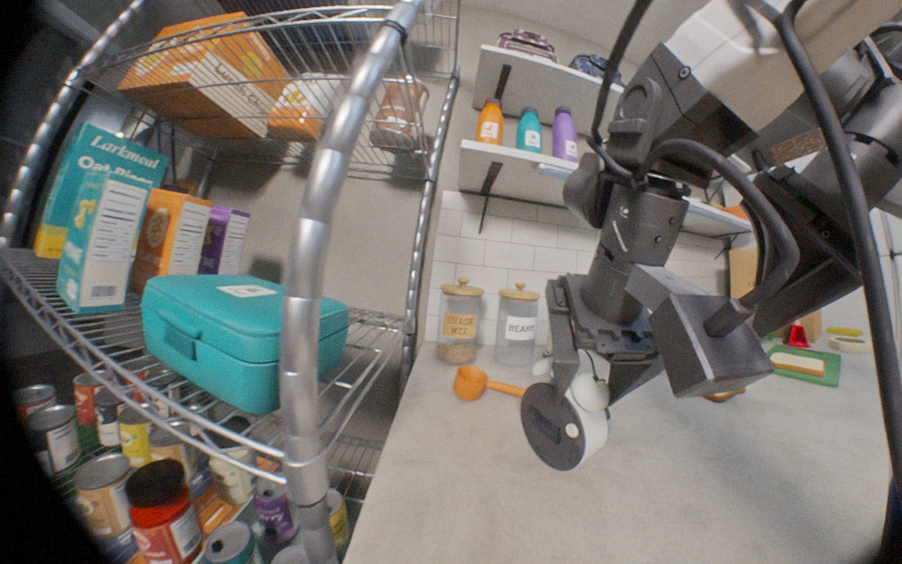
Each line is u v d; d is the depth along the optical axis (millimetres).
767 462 77
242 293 143
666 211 106
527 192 574
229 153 478
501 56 463
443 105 605
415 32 713
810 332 279
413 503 99
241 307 117
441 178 608
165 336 73
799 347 271
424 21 460
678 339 64
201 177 399
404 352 453
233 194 463
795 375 177
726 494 69
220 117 280
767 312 89
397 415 211
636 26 50
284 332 90
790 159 533
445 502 105
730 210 639
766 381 205
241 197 469
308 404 87
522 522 91
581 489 119
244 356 91
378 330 494
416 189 588
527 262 596
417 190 588
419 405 242
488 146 387
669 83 84
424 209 532
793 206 74
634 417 217
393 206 567
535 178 479
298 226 104
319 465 78
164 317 75
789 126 892
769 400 159
